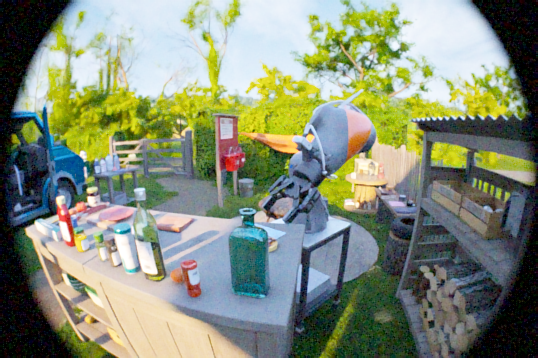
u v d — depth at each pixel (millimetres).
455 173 1315
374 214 3495
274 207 2503
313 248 1194
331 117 601
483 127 700
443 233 1406
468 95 9950
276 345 519
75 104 9109
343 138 584
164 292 551
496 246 617
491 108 9453
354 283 1862
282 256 781
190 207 3952
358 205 3656
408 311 1273
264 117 5842
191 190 5073
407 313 1282
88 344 902
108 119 9375
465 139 839
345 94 10840
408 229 1801
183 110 13688
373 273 1983
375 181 3468
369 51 14294
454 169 1342
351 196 4568
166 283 593
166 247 810
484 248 633
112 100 10414
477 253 675
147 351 685
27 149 2496
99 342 836
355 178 3697
